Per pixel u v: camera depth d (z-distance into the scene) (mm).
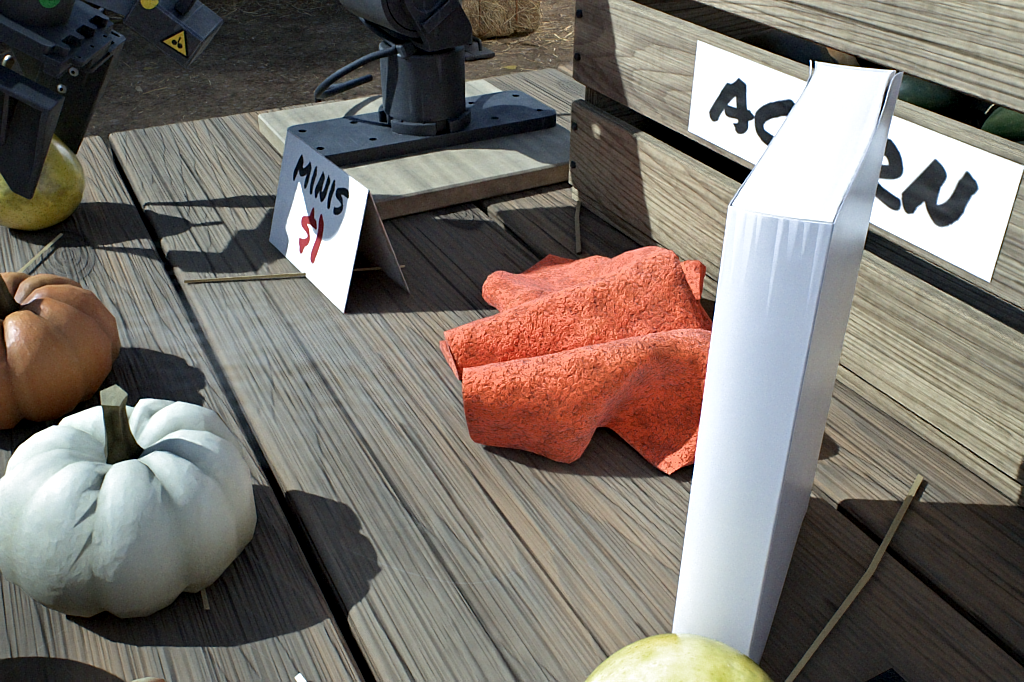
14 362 432
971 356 418
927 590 379
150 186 705
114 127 3388
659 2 631
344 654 351
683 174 563
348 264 546
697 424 434
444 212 671
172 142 780
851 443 457
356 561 390
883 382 466
